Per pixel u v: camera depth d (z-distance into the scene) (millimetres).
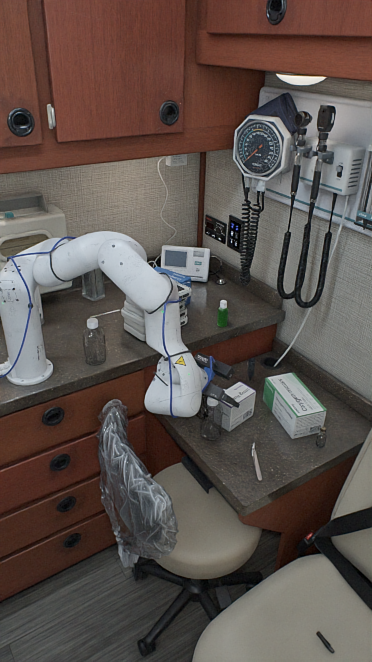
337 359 1566
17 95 1143
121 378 1453
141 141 1384
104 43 1195
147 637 1544
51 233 1564
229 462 1336
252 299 1783
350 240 1400
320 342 1612
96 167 1675
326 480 1420
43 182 1600
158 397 1164
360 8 890
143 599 1747
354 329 1474
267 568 1861
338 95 1307
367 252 1361
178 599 1629
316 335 1619
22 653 1583
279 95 1456
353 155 1241
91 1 1139
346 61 966
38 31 1126
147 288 1069
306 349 1678
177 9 1254
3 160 1209
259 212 1531
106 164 1690
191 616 1700
